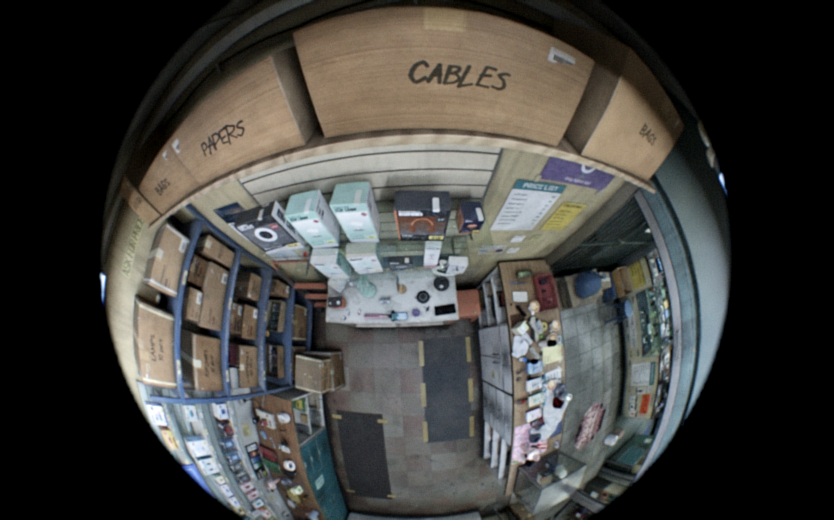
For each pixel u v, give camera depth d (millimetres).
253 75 118
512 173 699
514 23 89
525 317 1355
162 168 139
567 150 267
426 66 170
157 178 144
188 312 569
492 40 123
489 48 135
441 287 1503
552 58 120
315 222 570
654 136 135
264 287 1400
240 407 910
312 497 622
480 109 226
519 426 981
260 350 1171
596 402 1526
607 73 101
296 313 1901
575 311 2198
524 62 141
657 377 772
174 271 488
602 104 156
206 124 142
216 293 841
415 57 157
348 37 120
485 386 1733
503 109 220
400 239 721
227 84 105
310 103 244
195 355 524
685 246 237
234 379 825
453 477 1321
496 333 1583
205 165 216
